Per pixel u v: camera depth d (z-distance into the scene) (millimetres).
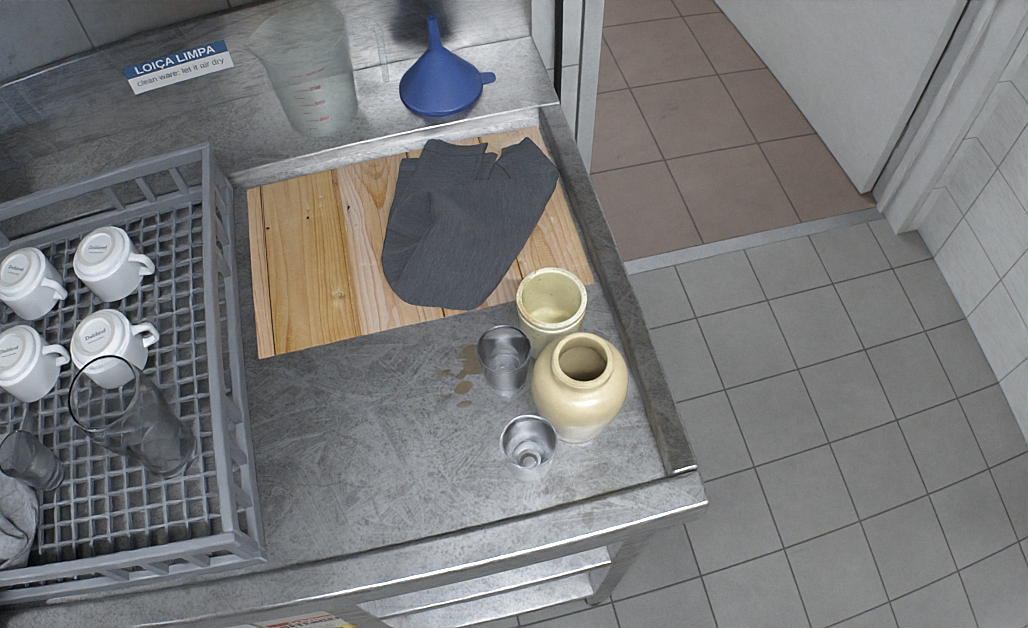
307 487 760
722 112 2174
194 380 811
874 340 1786
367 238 911
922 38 1541
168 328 858
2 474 742
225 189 927
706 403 1721
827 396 1717
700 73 2260
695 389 1740
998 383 1711
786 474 1628
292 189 954
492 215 903
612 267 859
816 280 1877
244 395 798
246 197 952
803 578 1508
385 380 819
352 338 845
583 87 1203
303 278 886
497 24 1028
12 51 837
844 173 2054
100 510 746
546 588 1346
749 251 1926
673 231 1962
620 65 2280
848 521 1564
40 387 790
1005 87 1448
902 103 1698
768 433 1678
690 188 2032
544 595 1340
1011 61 1368
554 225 913
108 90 932
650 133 2134
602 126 2151
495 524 719
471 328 848
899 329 1799
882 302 1840
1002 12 1305
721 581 1516
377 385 816
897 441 1651
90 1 821
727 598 1497
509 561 709
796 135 2127
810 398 1717
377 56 1025
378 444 783
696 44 2329
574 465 766
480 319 853
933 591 1468
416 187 930
